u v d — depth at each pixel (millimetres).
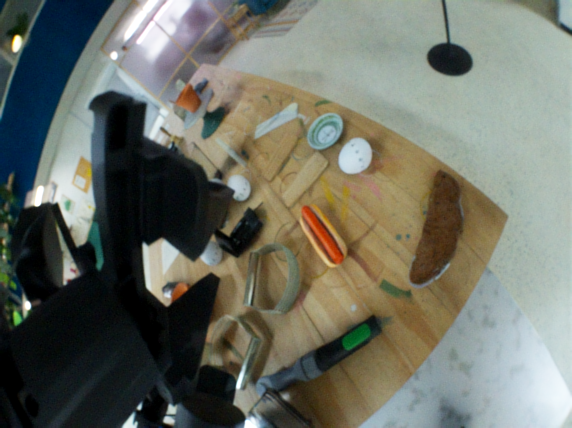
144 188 62
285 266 458
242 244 522
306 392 334
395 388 257
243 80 969
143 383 63
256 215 557
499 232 228
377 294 331
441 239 283
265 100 759
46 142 2132
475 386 215
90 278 63
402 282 312
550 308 386
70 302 50
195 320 143
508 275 608
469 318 267
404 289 307
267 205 554
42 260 63
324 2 2598
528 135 638
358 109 1481
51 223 82
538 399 107
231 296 518
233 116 867
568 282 326
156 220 71
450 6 1217
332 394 309
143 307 77
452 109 1024
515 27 708
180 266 708
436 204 306
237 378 423
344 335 309
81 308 52
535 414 98
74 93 2582
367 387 283
